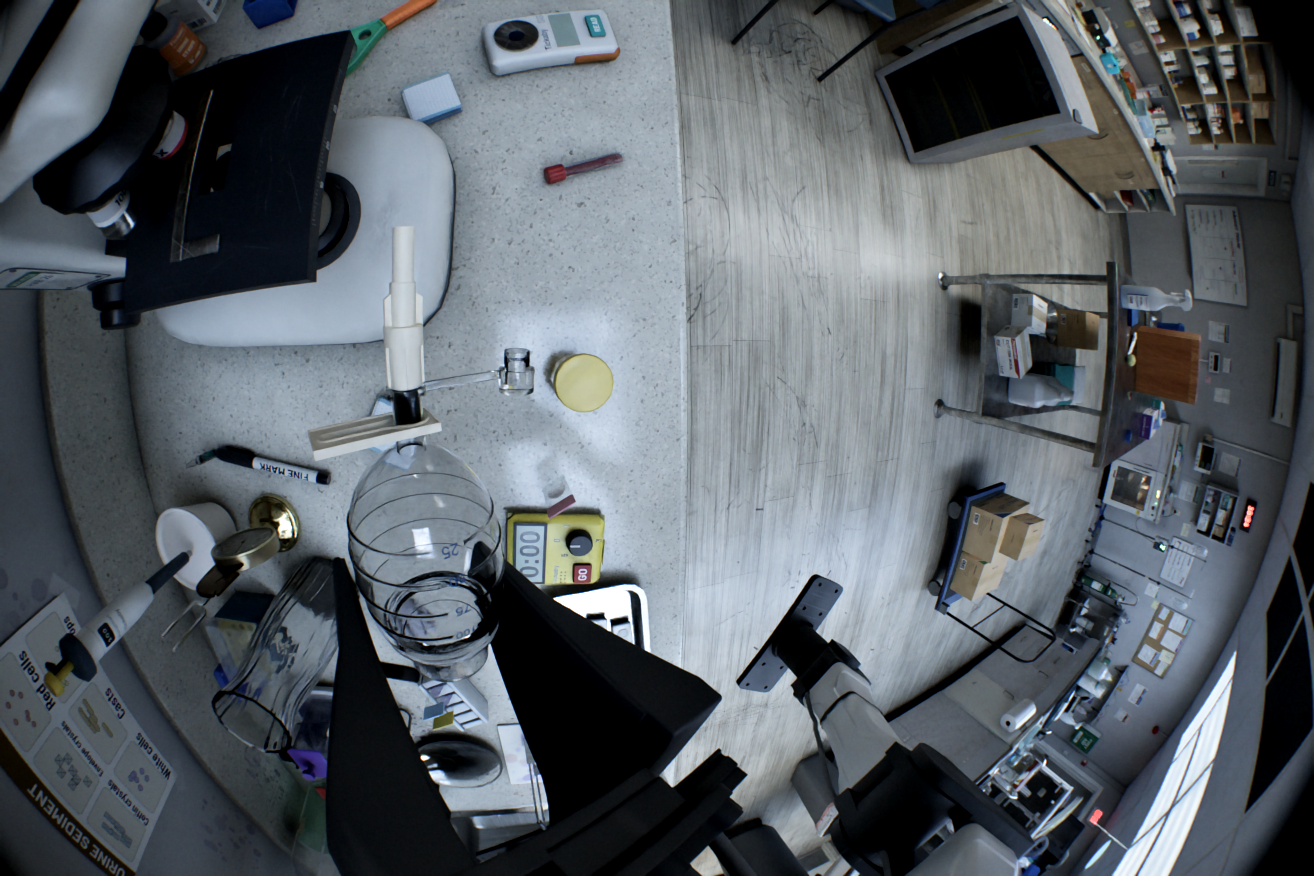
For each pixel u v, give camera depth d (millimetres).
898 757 211
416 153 261
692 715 85
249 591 349
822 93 1286
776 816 2430
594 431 416
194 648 309
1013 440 2090
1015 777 1589
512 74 312
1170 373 792
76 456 178
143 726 186
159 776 171
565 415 405
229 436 315
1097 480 2982
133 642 211
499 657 117
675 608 490
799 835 2737
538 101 327
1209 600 1489
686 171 1245
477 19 283
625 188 370
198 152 113
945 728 2088
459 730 456
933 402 1766
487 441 391
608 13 313
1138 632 2416
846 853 173
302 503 352
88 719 115
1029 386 1450
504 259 358
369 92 279
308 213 144
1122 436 1001
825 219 1410
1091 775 2247
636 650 101
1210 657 1251
